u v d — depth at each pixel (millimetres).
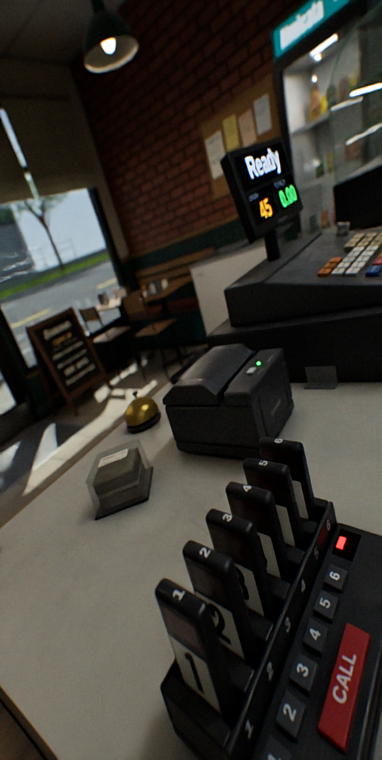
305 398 691
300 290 710
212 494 551
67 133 4652
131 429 817
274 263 854
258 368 593
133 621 424
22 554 603
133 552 511
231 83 3674
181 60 3892
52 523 642
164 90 4113
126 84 4371
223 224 4250
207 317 4089
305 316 724
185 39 3799
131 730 342
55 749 356
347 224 901
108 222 5102
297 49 2708
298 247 911
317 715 281
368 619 320
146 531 536
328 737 268
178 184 4427
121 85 4417
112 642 414
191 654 279
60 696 391
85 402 4346
